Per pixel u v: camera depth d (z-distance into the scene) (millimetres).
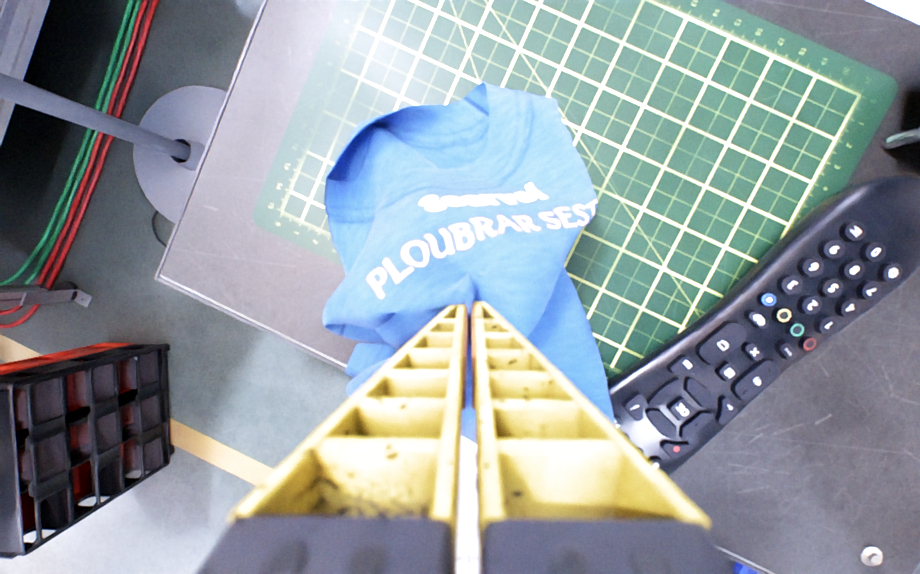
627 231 200
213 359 1016
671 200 198
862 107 189
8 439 687
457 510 63
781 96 191
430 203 158
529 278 141
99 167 984
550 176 179
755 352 177
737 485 210
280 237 214
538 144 182
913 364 200
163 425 1014
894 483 205
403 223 151
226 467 1036
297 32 205
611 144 197
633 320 203
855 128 190
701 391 181
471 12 196
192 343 1016
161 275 221
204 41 955
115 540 1072
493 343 110
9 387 680
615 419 187
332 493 62
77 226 1001
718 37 191
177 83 966
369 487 62
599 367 179
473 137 200
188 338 1015
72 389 880
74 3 966
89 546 1078
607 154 198
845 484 206
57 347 1039
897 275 170
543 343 164
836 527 208
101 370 873
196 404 1028
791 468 207
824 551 210
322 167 207
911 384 200
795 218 195
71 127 990
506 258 146
